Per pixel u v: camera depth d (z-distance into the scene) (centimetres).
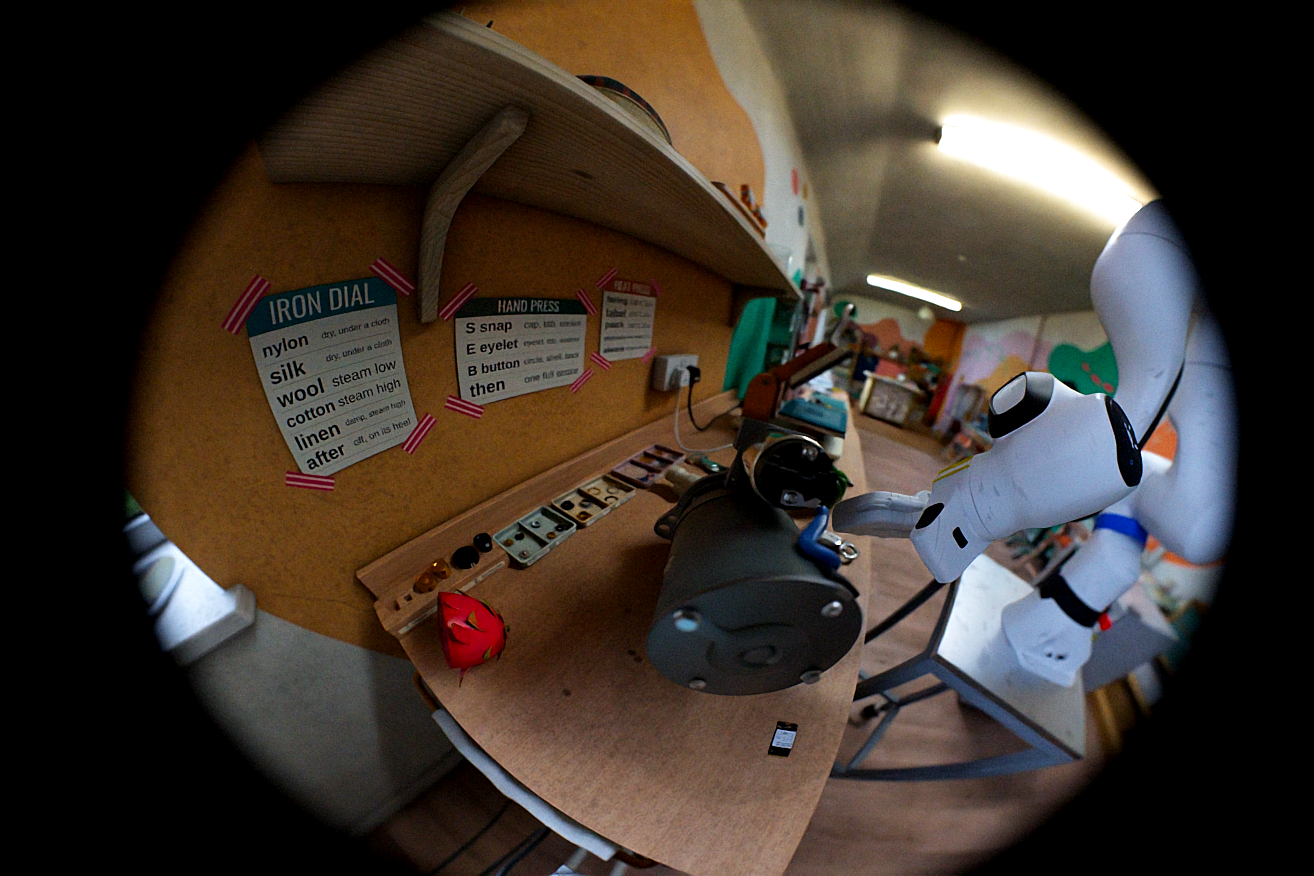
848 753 42.3
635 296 46.0
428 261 14.5
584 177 15.9
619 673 20.9
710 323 76.2
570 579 31.4
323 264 7.4
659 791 9.4
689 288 59.6
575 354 40.9
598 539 38.8
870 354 576.1
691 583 14.2
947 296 286.1
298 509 11.4
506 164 11.1
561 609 27.0
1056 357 133.5
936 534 15.4
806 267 230.5
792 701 18.2
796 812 6.5
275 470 9.0
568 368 40.9
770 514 22.0
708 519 22.5
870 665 78.2
